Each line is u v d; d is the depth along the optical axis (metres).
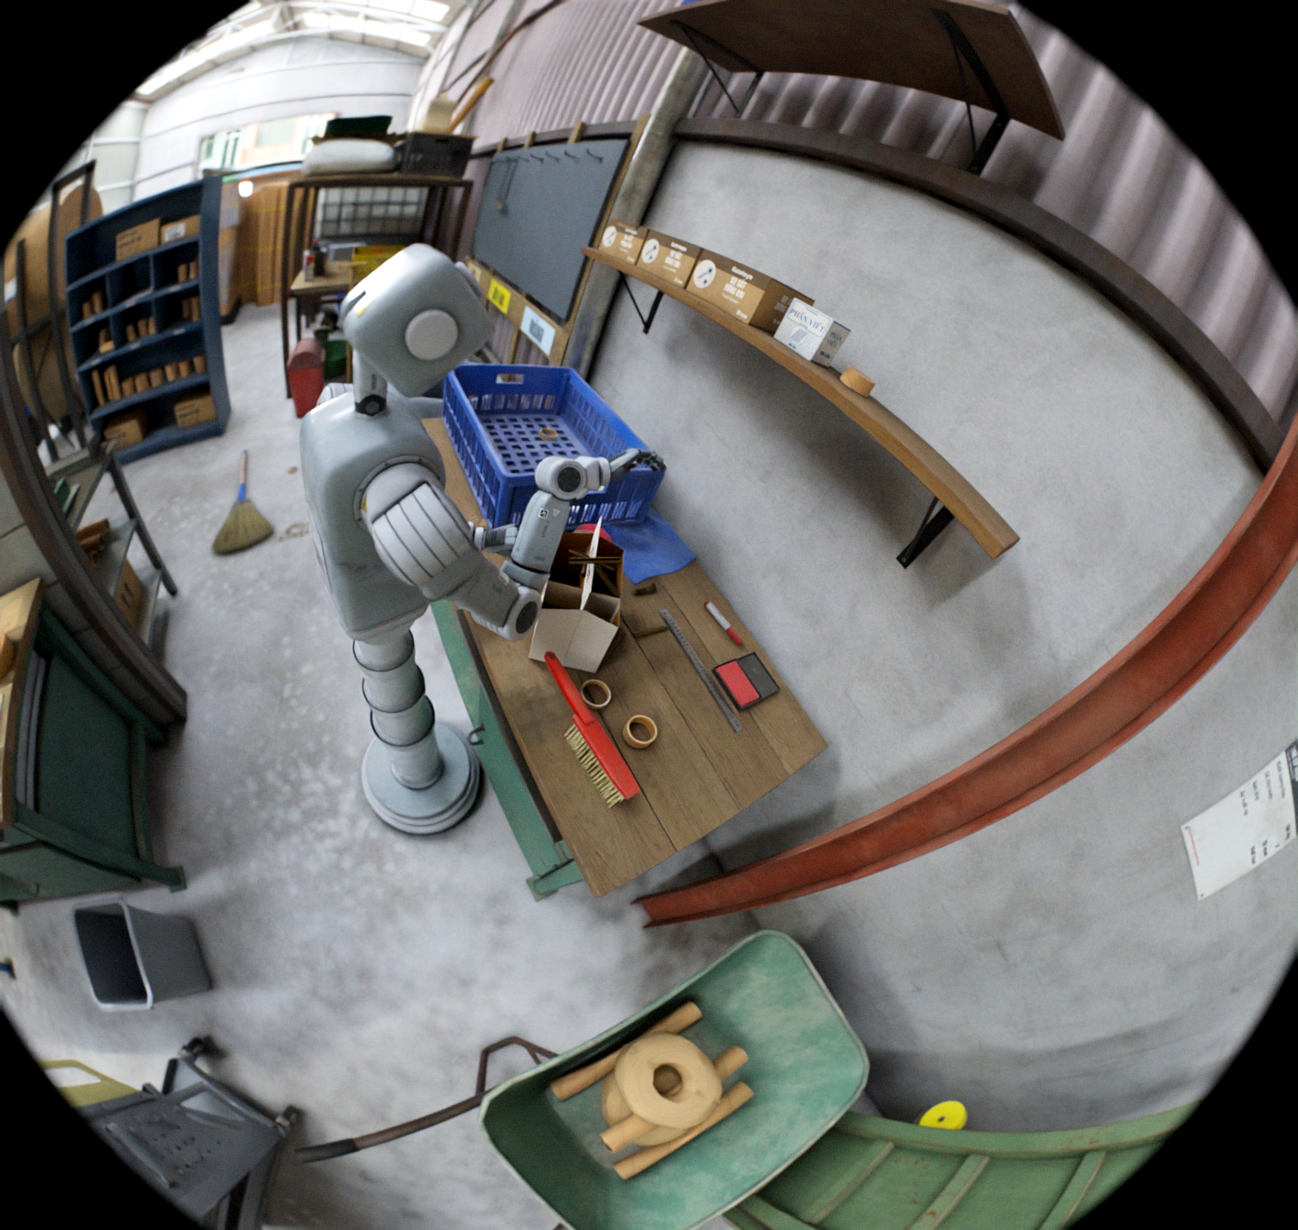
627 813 0.681
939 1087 0.676
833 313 0.685
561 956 1.119
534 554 0.590
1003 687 0.610
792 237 0.674
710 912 1.018
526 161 1.241
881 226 0.516
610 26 0.598
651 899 1.177
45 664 0.387
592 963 1.132
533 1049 0.801
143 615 0.978
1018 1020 0.515
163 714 0.935
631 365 1.241
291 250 2.859
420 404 1.342
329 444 0.349
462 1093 0.734
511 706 0.726
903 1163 0.366
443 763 1.234
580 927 1.196
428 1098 0.685
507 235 1.540
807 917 1.142
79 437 1.070
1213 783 0.235
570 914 1.213
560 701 0.764
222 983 0.622
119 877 0.473
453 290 0.280
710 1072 0.619
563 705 0.762
